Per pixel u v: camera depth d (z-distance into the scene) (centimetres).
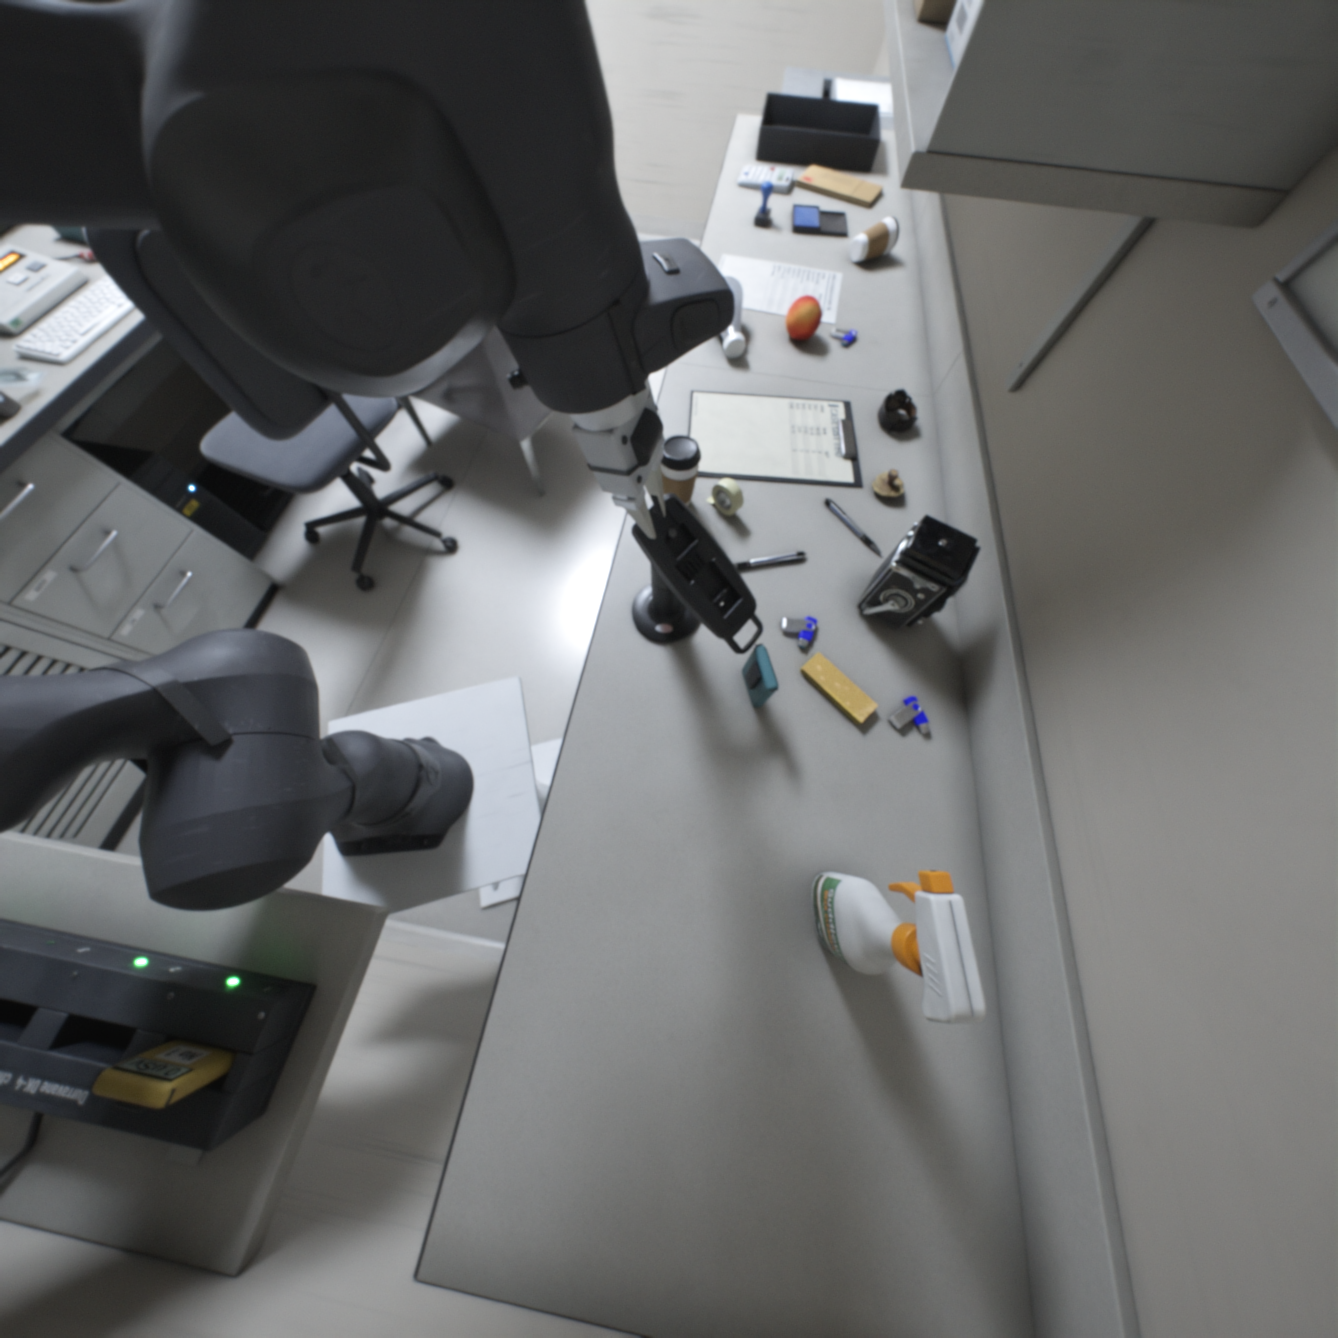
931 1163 39.7
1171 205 34.0
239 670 36.3
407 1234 39.8
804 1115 40.8
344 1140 48.7
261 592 156.8
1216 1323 26.6
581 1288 36.1
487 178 15.2
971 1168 39.6
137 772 129.2
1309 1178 24.0
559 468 193.4
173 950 42.3
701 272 23.0
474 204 15.0
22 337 107.5
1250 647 30.4
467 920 123.1
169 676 32.5
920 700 57.8
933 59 42.1
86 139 16.8
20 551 100.4
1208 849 30.9
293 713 38.3
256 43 11.7
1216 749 31.4
